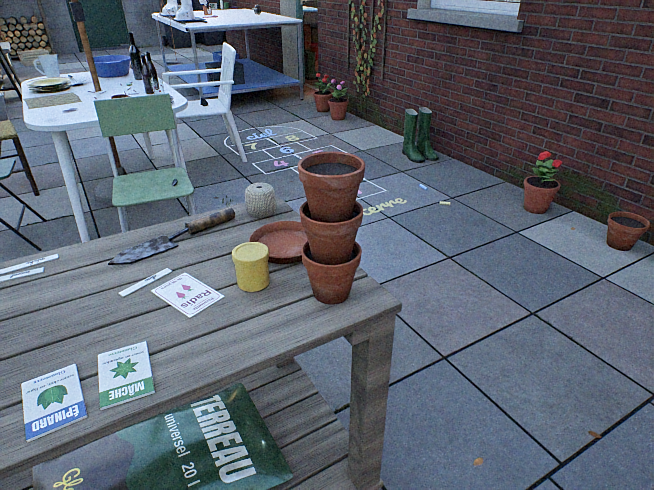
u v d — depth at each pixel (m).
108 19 8.652
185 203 3.135
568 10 2.683
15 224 2.898
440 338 1.990
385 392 0.971
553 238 2.700
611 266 2.448
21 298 0.872
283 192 3.273
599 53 2.599
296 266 0.957
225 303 0.855
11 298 0.873
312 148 4.047
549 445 1.547
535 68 2.963
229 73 3.526
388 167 3.654
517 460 1.500
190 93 5.804
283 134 4.384
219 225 1.110
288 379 1.445
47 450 0.601
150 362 0.729
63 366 0.724
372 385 0.933
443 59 3.620
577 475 1.455
